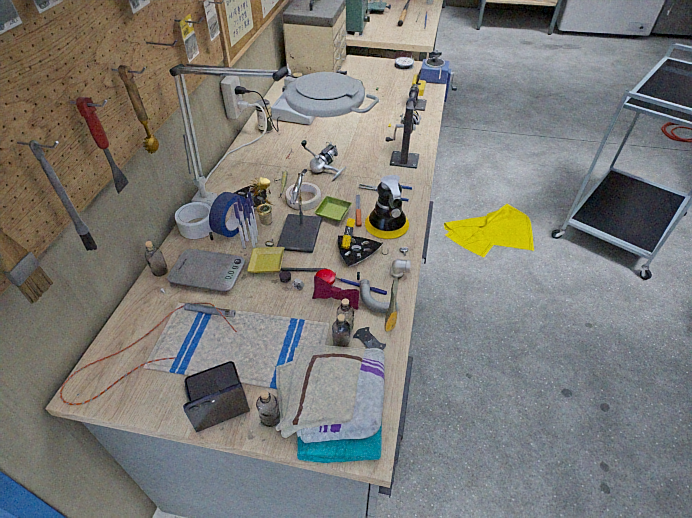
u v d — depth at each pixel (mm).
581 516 1490
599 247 2328
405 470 1582
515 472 1580
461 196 2608
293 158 1556
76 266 976
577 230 2415
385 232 1285
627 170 2777
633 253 2300
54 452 1000
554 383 1809
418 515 1487
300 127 1692
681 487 1554
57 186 818
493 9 4642
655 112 1811
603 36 4163
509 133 3064
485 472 1579
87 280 1015
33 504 958
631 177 2532
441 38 4149
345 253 1224
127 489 1309
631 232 2229
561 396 1772
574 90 3472
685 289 2141
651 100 1776
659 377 1831
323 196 1416
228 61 1475
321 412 871
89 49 891
